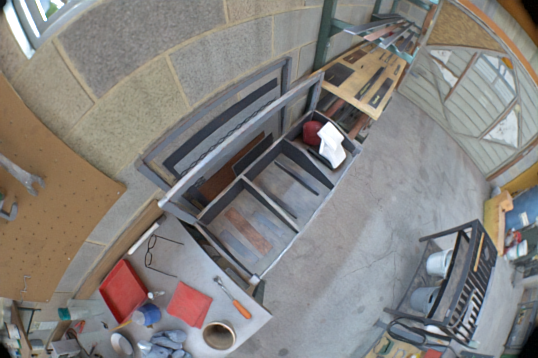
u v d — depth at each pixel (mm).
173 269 575
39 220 190
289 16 505
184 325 475
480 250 535
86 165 288
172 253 603
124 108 328
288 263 1381
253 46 512
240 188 704
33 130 128
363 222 1505
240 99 666
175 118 487
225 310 513
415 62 1794
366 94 764
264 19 449
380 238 1423
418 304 832
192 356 411
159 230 643
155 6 212
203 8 295
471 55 885
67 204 270
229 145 461
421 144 1916
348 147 796
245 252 623
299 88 553
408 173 1718
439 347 321
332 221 1527
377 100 738
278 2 421
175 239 629
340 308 1171
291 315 1176
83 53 163
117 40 207
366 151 1856
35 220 177
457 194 1547
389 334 766
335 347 995
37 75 94
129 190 484
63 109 189
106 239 482
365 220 1512
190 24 308
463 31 746
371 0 790
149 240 581
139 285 502
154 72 334
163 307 501
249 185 639
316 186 739
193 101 496
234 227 671
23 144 112
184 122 497
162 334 428
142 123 398
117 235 529
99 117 282
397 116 2143
